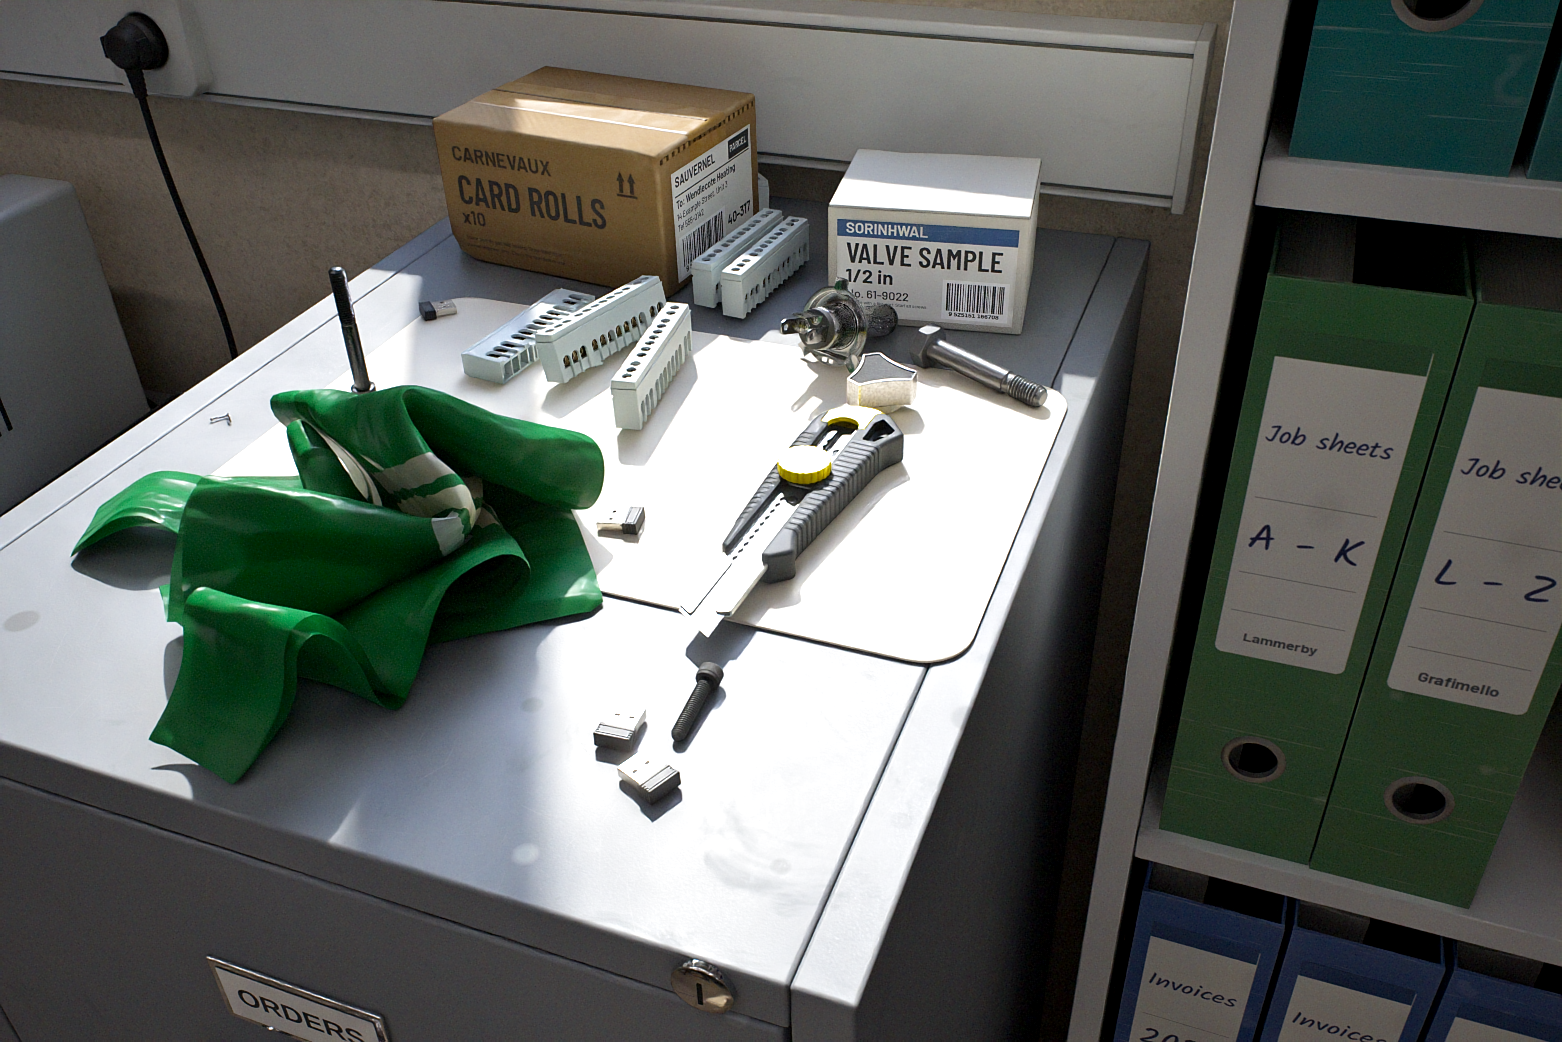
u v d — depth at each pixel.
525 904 0.436
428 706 0.514
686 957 0.418
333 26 0.961
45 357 1.072
